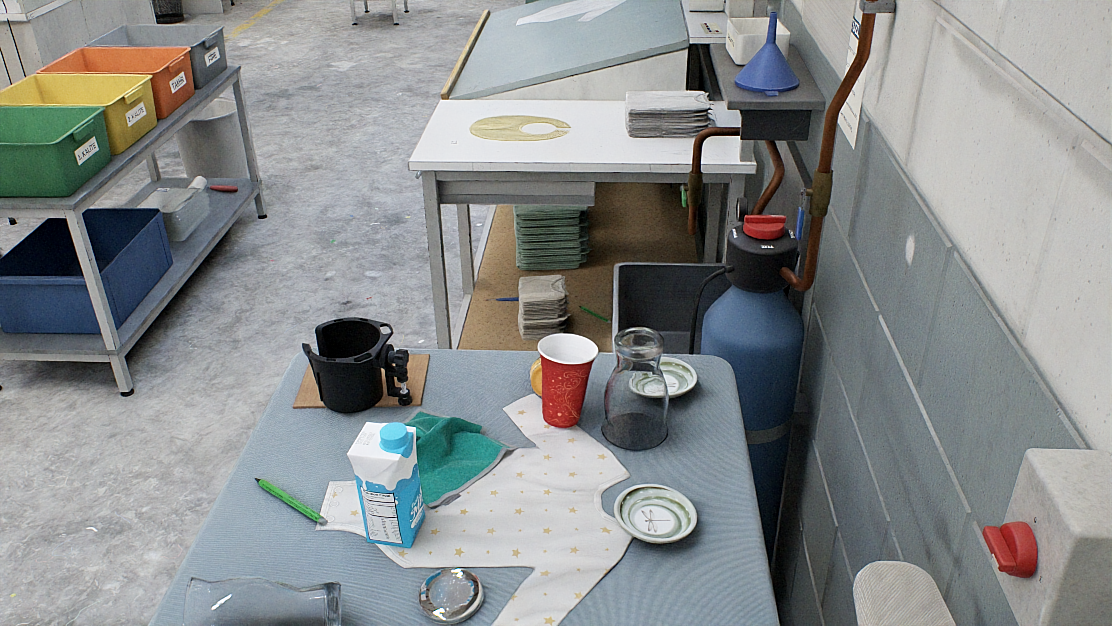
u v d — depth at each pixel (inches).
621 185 146.91
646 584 40.43
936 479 41.23
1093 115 28.31
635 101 96.05
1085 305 28.53
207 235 134.88
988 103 36.33
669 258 125.65
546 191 95.46
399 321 126.29
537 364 51.61
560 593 39.98
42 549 90.85
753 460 66.63
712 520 43.71
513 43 121.39
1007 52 34.66
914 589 32.50
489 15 140.58
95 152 105.94
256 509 44.81
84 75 118.18
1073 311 29.26
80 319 111.06
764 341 61.86
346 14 275.56
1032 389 32.09
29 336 112.00
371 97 208.71
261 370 116.72
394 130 190.24
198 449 103.60
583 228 121.82
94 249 127.33
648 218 136.44
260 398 111.64
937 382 41.31
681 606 39.36
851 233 57.17
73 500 96.78
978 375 36.78
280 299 131.88
